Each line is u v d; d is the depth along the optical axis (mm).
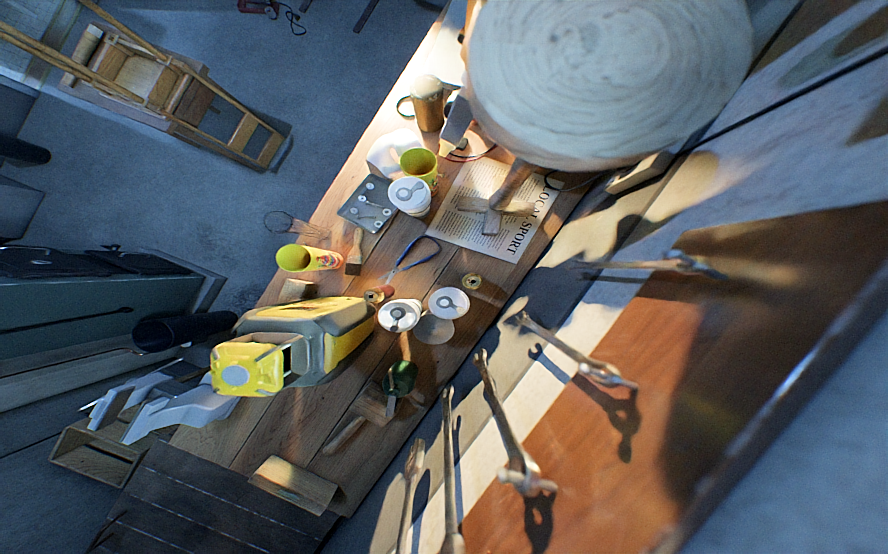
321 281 513
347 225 504
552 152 137
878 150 118
